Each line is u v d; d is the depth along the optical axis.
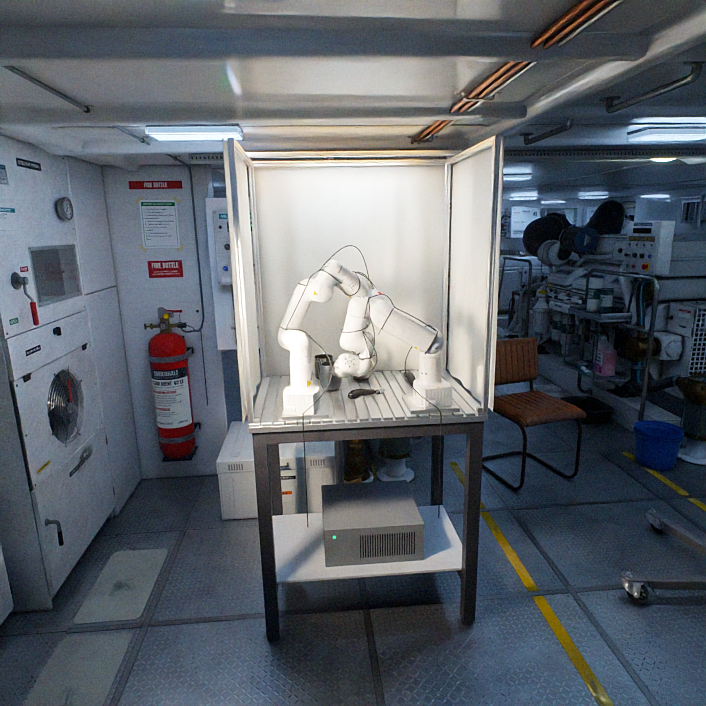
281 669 1.889
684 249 3.767
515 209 7.369
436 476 2.495
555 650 1.948
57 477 2.269
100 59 1.012
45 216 2.265
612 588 2.269
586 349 5.115
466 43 1.046
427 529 2.332
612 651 1.937
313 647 1.986
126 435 3.129
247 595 2.276
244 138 2.147
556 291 5.327
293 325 1.904
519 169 3.584
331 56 1.044
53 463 2.247
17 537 2.122
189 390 3.099
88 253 2.688
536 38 1.029
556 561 2.462
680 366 3.797
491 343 1.836
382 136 2.179
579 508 2.916
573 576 2.355
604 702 1.730
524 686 1.799
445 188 2.217
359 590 2.293
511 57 1.080
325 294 1.806
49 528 2.183
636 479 3.228
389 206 2.237
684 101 1.660
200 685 1.830
